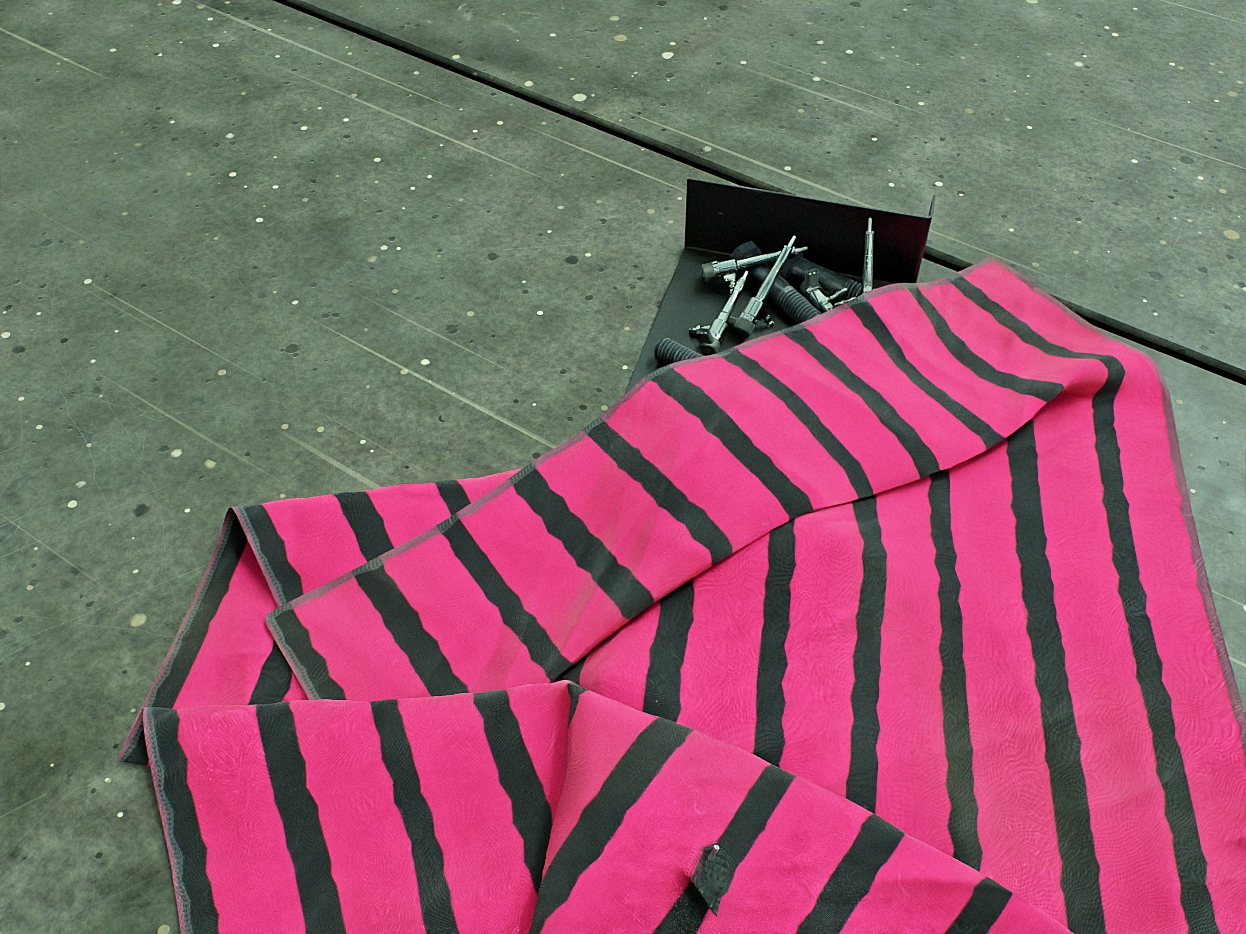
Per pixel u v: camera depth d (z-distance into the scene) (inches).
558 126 24.83
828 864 13.23
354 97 25.51
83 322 20.63
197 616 16.51
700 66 26.48
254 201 23.01
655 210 22.92
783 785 13.50
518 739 14.63
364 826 14.35
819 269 20.80
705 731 14.45
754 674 15.05
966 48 27.09
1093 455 18.67
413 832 14.26
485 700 15.03
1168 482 18.31
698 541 15.81
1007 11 28.25
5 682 15.84
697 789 13.17
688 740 13.71
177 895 13.91
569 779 13.53
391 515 17.27
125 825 14.52
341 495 17.32
